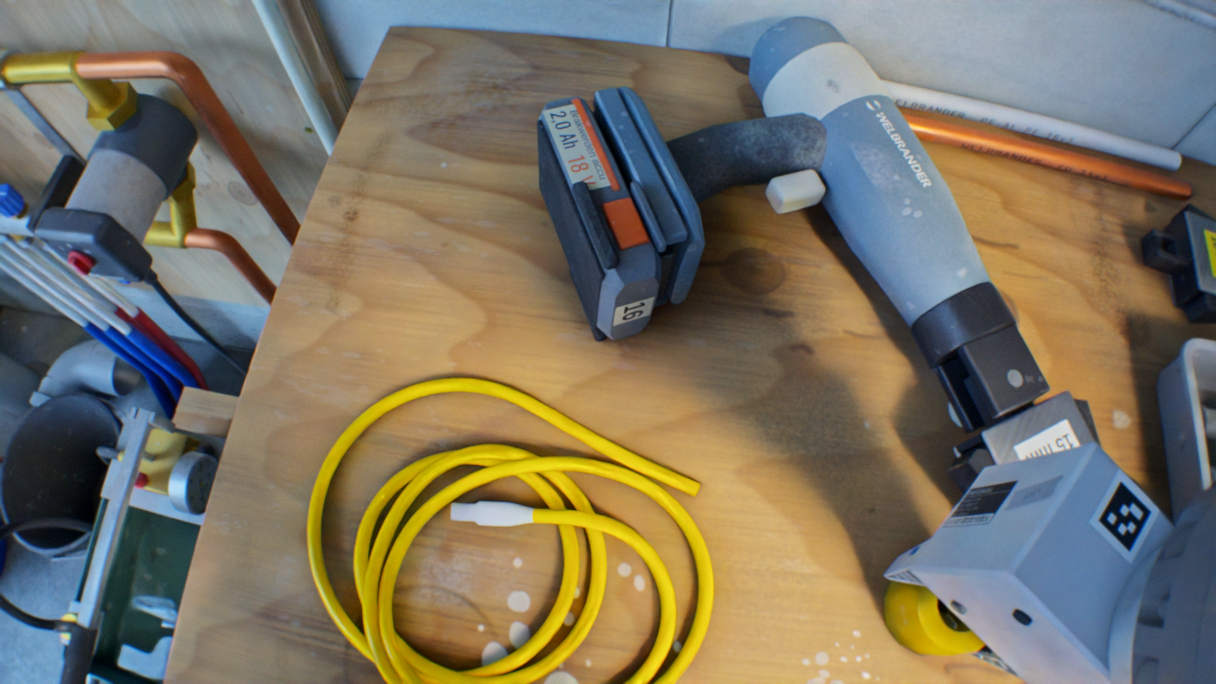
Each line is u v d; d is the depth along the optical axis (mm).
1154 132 445
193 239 628
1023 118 436
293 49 477
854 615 316
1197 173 443
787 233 407
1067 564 152
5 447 1215
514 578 324
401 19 483
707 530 335
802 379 368
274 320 381
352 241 403
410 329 379
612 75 460
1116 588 150
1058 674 169
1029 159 429
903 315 357
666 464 349
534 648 303
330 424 355
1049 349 377
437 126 440
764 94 407
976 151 439
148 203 526
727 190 420
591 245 316
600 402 362
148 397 1273
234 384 1289
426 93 453
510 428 356
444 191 418
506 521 325
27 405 1223
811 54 379
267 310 1089
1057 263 403
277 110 571
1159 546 152
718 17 447
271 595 317
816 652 309
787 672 305
